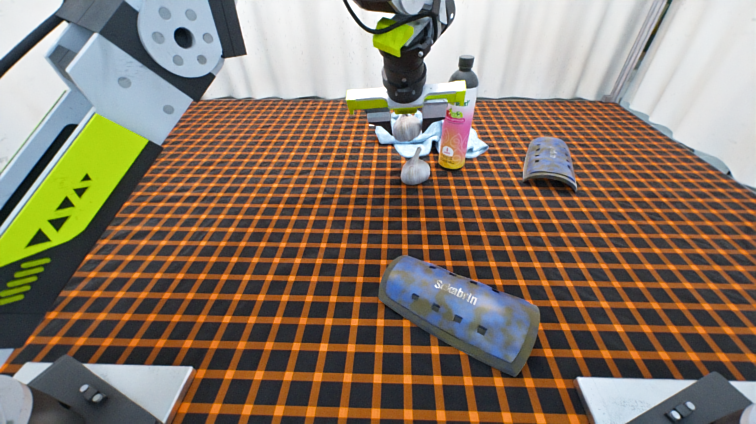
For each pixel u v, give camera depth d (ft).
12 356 1.077
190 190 1.854
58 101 0.633
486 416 0.925
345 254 1.441
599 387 0.948
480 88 3.038
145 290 1.290
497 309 1.078
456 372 1.024
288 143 2.326
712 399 0.877
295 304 1.232
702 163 2.057
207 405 0.953
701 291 1.267
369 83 2.989
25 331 0.583
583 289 1.279
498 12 2.611
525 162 2.032
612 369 1.029
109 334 1.138
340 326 1.157
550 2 2.544
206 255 1.442
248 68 2.898
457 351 1.079
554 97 3.050
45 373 0.945
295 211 1.691
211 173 2.002
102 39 0.517
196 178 1.957
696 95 2.217
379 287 1.226
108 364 1.017
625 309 1.204
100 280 1.332
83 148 0.542
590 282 1.306
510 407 0.943
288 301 1.243
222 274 1.353
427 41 1.211
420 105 1.483
